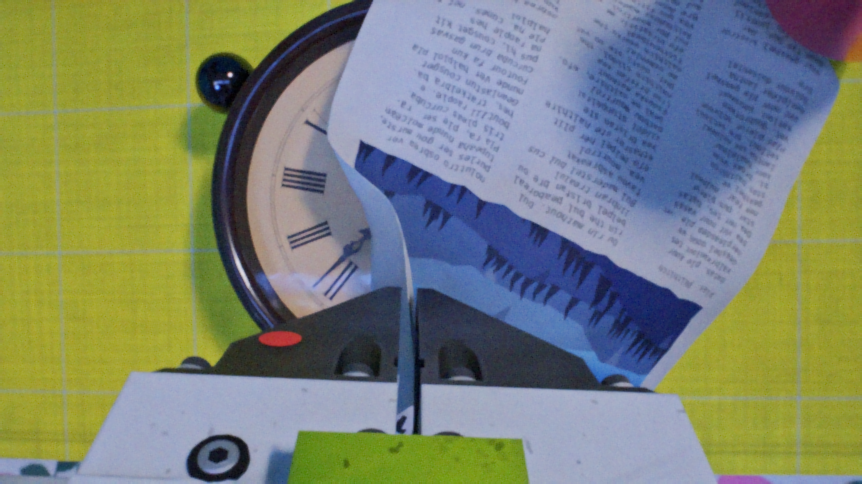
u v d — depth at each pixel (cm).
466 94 19.4
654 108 19.8
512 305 19.3
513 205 19.3
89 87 25.4
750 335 23.1
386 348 12.3
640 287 20.0
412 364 17.8
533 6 19.5
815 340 22.9
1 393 26.2
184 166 25.1
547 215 19.1
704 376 23.3
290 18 24.5
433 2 19.4
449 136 19.6
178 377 10.2
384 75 19.5
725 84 20.7
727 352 23.2
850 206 22.6
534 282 19.2
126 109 25.3
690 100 20.4
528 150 19.1
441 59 19.4
